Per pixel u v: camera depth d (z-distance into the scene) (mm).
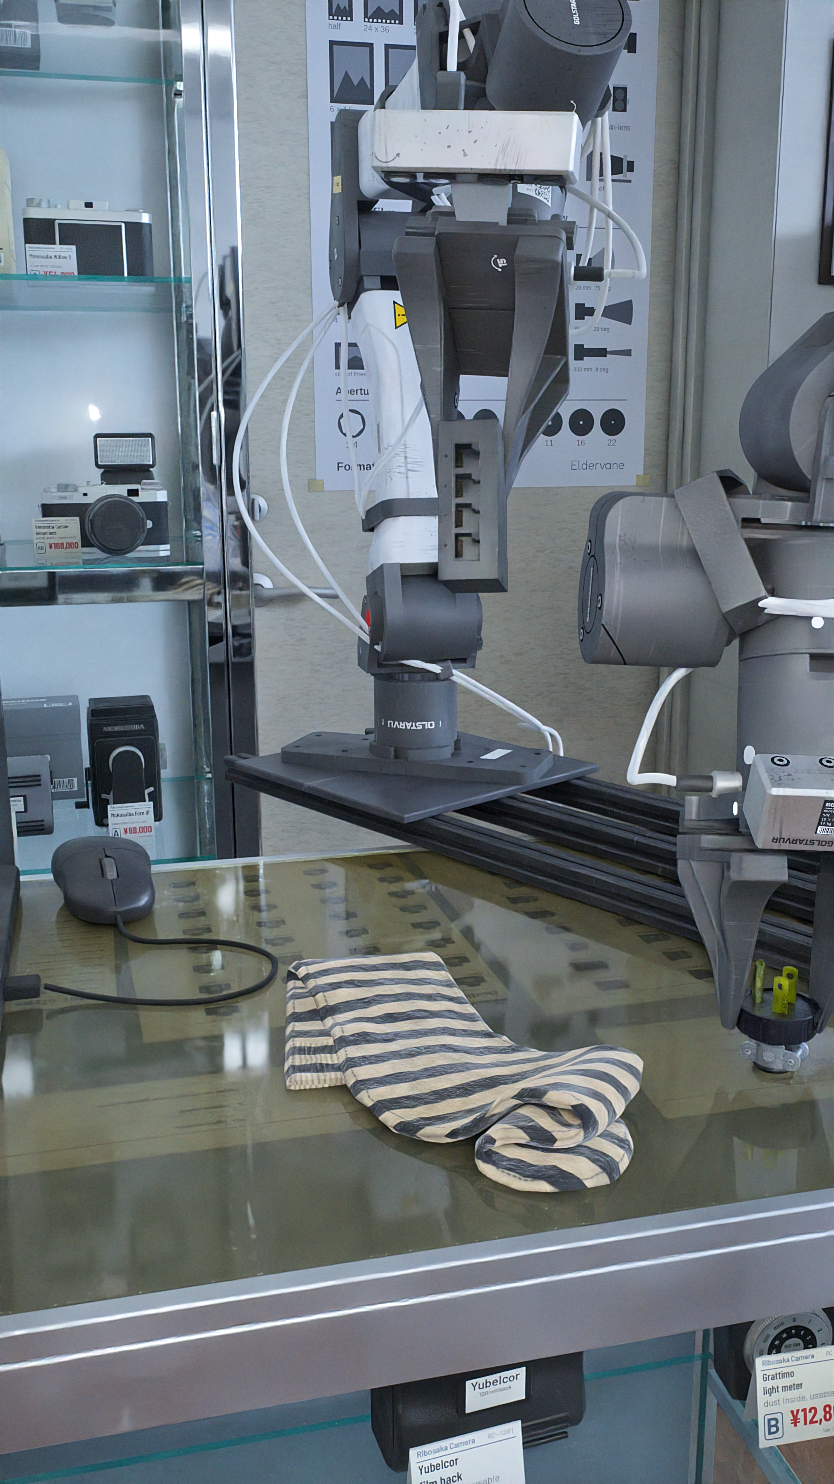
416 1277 442
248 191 1904
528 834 905
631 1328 468
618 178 2025
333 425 2007
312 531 2037
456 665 966
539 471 2101
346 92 1904
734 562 507
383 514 924
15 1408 417
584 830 864
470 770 944
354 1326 440
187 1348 427
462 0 680
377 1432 596
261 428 1984
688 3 1977
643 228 2052
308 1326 436
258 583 2036
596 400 2097
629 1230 461
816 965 579
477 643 957
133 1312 420
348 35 1887
